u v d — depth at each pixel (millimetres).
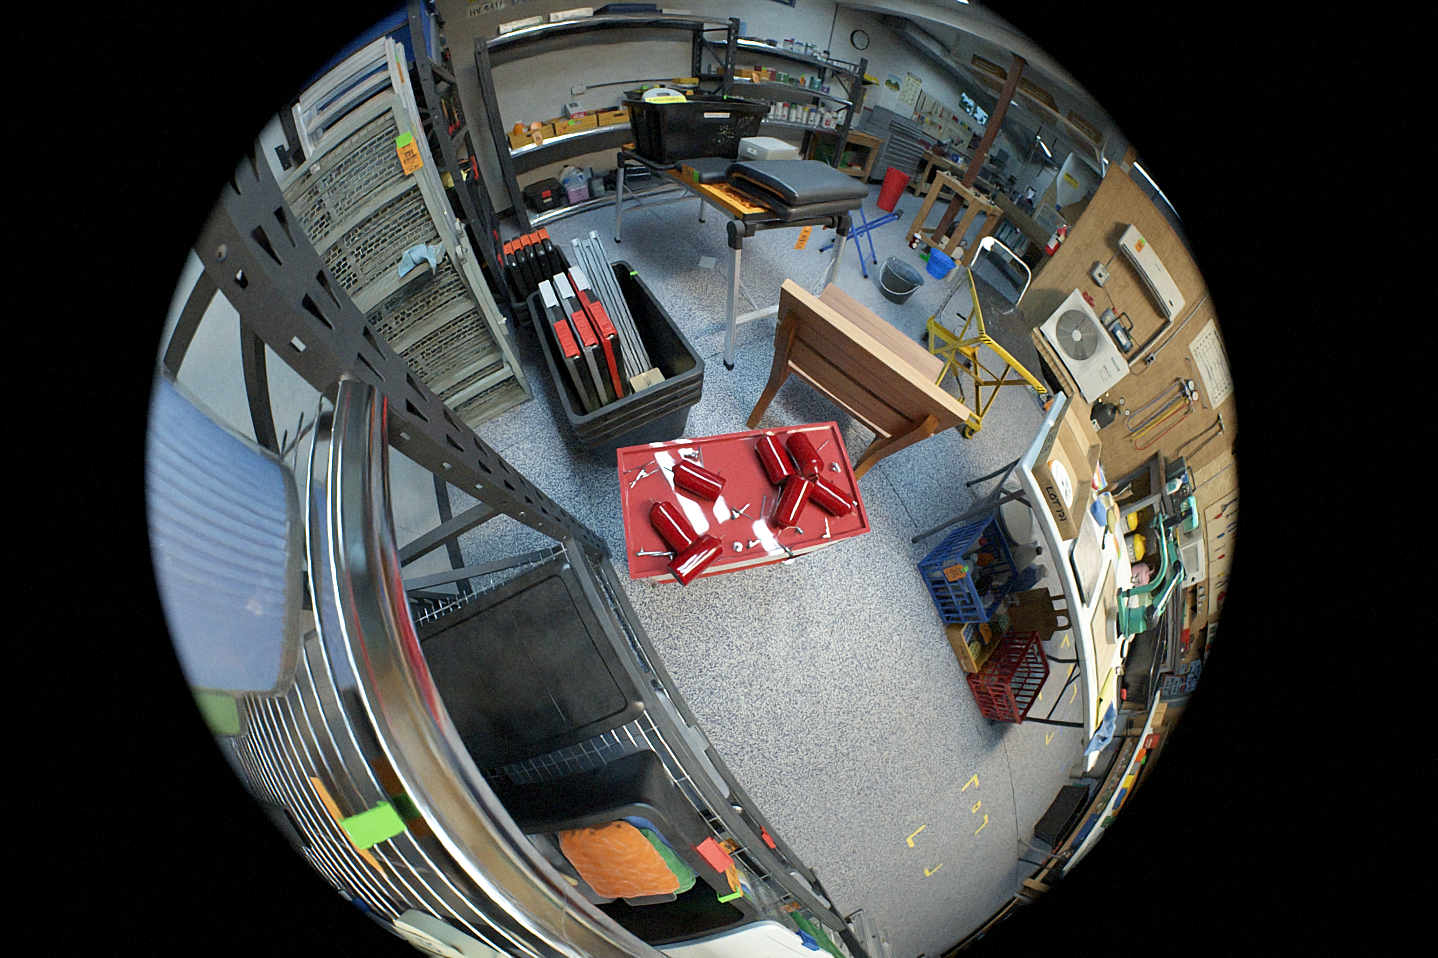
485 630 636
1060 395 718
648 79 1462
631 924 185
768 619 1123
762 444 663
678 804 436
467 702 558
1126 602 395
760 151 901
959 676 1001
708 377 1503
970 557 1025
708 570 748
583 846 280
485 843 68
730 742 940
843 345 756
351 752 217
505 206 2093
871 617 1125
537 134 1329
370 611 110
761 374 1525
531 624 653
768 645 1087
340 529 112
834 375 921
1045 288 1329
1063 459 596
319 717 197
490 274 1358
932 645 1069
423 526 954
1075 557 458
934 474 1374
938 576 1112
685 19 716
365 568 120
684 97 862
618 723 576
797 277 1858
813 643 1090
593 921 54
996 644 958
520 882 58
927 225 2700
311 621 310
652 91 808
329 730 59
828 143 2645
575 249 1060
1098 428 1207
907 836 658
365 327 175
